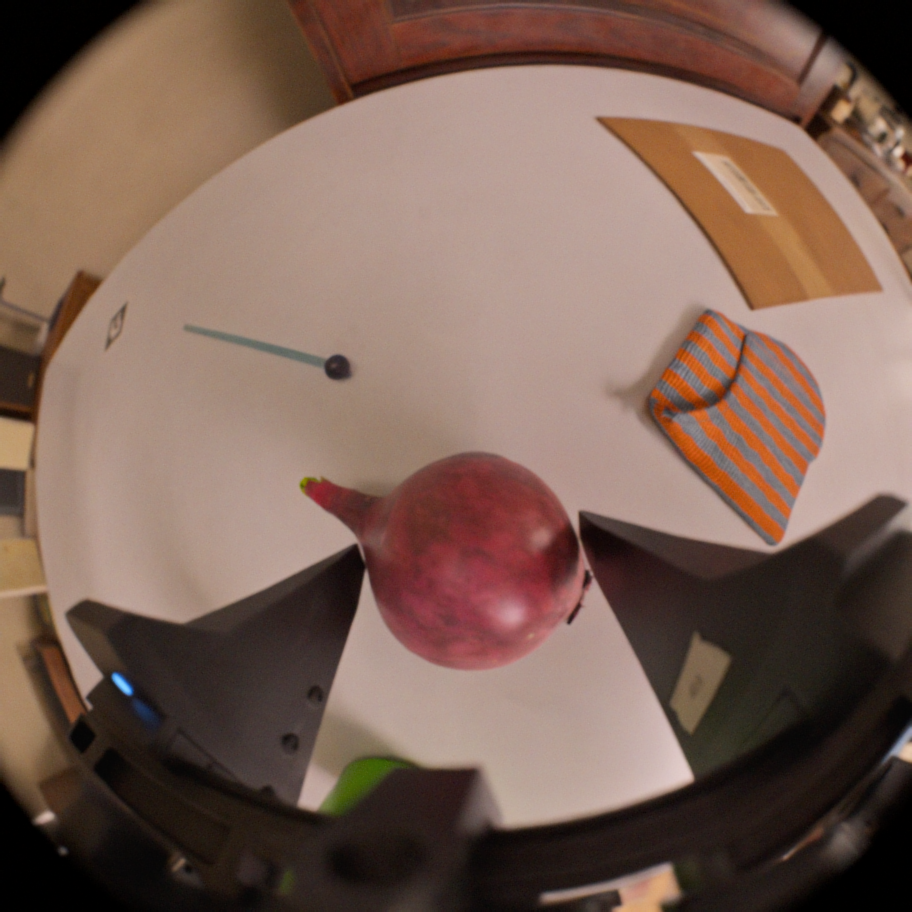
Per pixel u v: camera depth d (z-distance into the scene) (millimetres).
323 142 184
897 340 101
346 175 173
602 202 147
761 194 129
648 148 143
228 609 54
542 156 155
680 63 142
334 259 164
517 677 132
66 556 198
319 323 160
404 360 152
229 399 164
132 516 173
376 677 140
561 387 142
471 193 157
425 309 153
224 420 164
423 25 129
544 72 169
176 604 160
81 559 189
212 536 159
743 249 129
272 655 53
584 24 120
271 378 161
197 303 180
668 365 131
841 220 112
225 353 169
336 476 151
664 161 141
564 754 124
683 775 110
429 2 97
